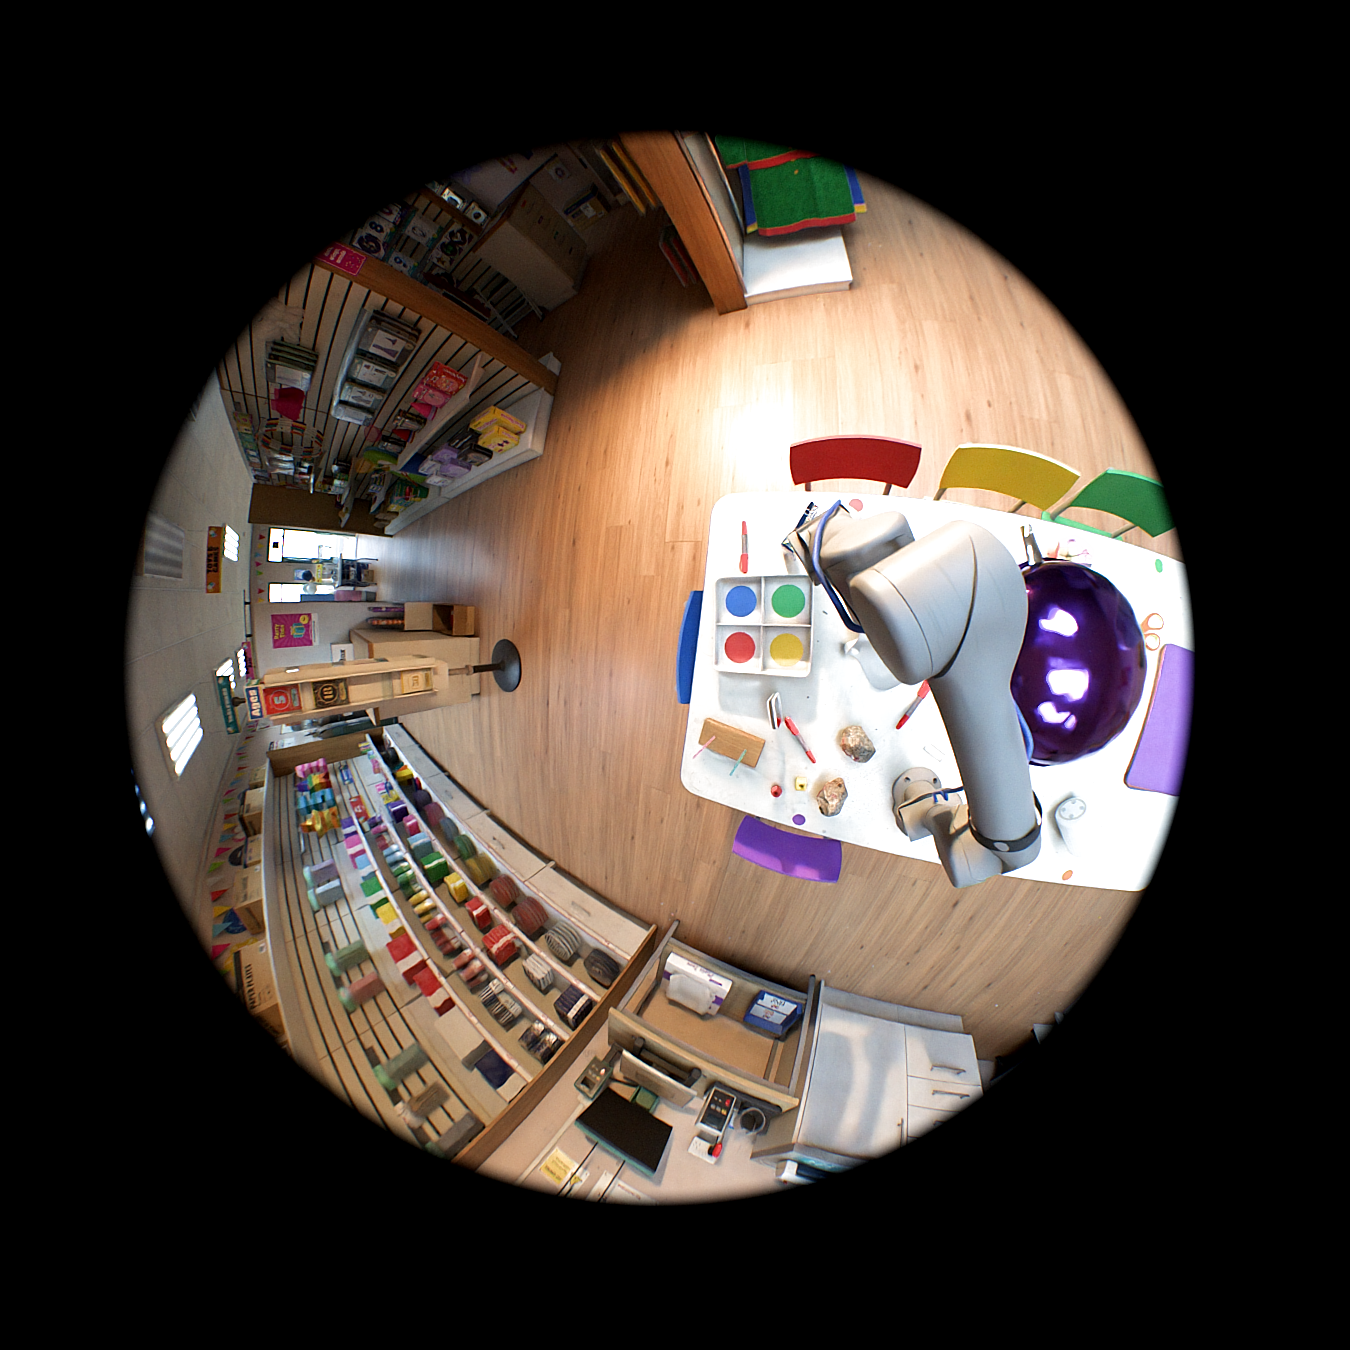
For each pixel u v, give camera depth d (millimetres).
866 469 543
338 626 1992
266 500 1959
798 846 709
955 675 102
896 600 105
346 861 1753
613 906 1823
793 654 589
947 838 159
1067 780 300
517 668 1991
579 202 1062
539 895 1756
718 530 643
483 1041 809
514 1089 615
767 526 588
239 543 2947
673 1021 1235
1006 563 77
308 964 828
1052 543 295
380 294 565
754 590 616
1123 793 215
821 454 547
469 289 1346
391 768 3044
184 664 1256
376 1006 838
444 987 1001
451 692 2133
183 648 1244
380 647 1597
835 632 545
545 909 1738
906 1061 558
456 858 2267
